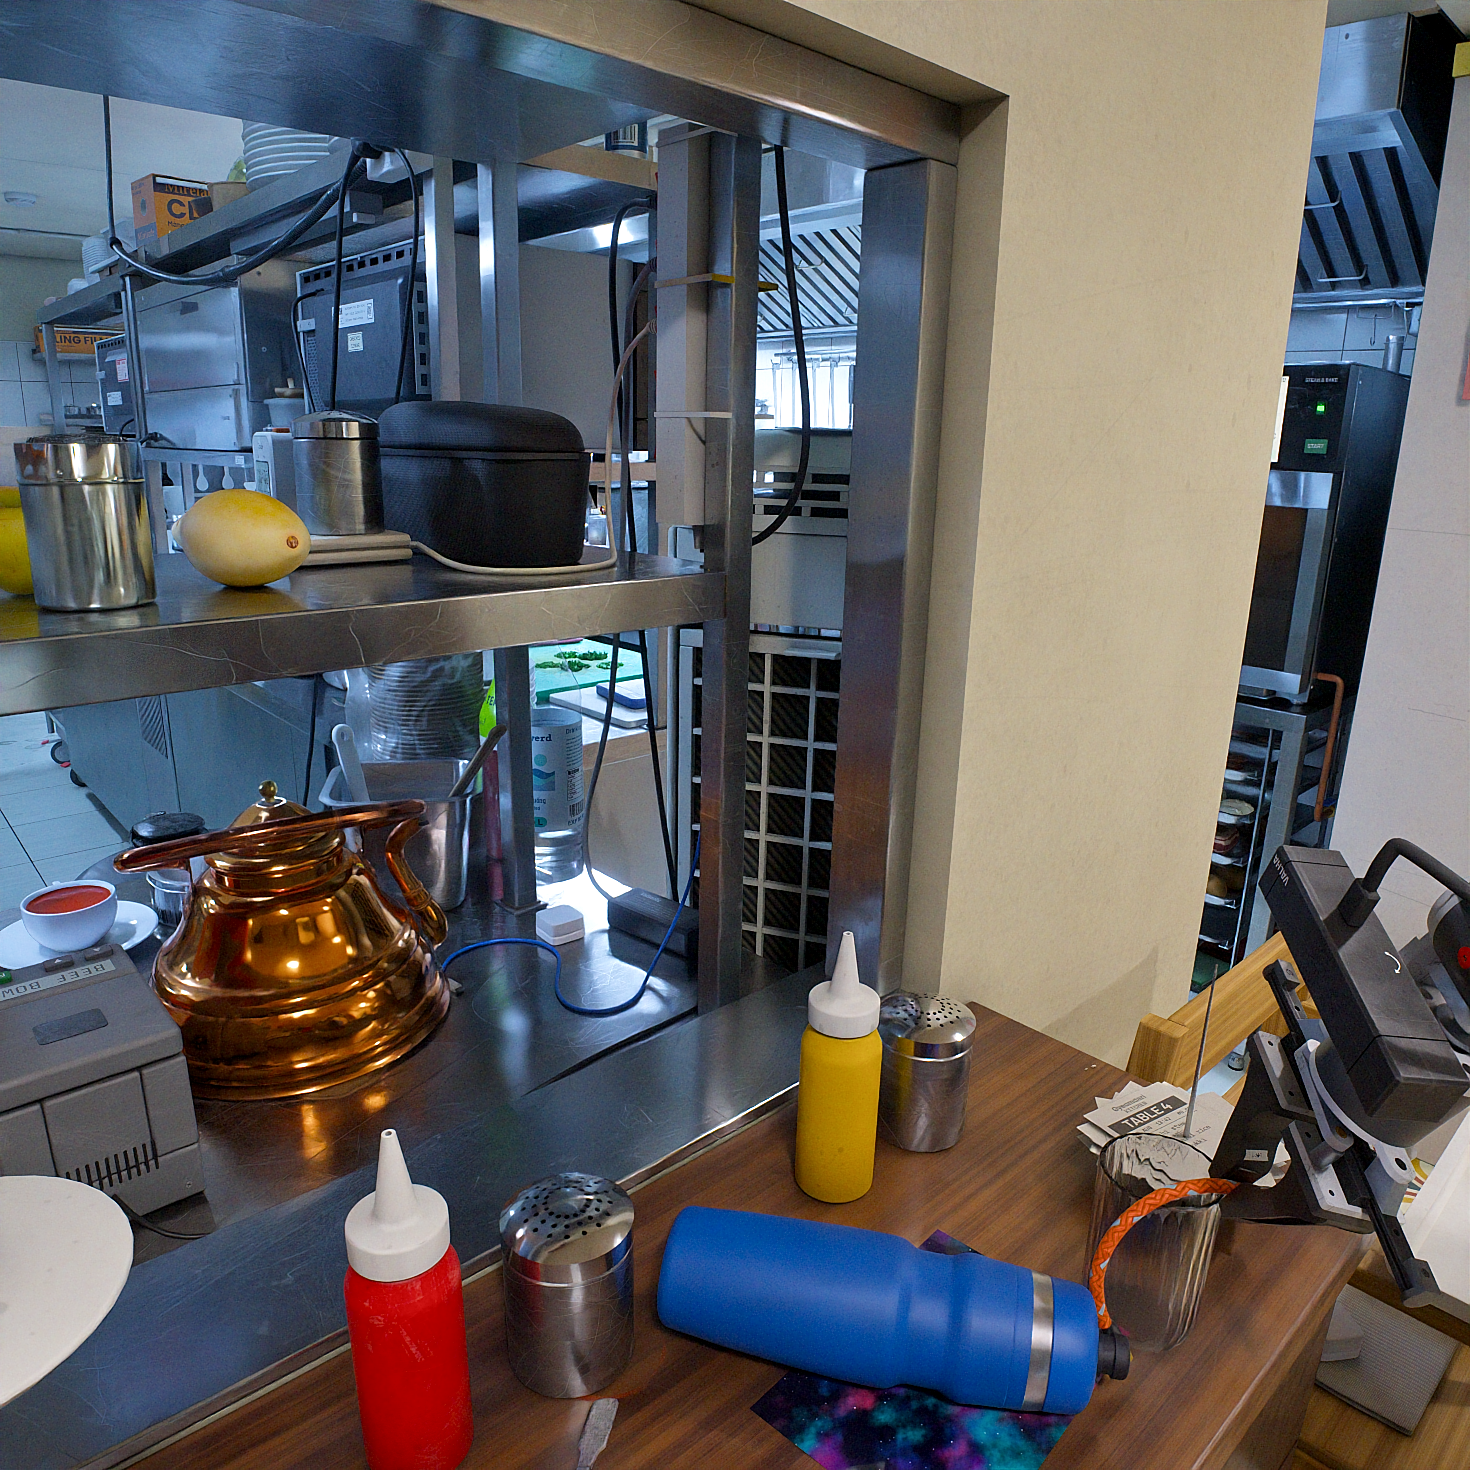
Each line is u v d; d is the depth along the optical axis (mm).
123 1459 478
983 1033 873
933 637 832
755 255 800
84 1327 294
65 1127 666
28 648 531
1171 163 864
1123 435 901
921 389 766
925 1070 705
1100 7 752
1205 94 879
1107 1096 789
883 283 766
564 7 515
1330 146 2048
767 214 2727
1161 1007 1253
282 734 1991
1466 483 1761
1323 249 2397
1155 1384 539
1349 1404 858
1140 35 795
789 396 3980
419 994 954
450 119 870
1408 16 1634
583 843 1214
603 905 1237
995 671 842
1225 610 1129
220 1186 754
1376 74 1681
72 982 758
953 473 792
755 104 615
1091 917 1063
